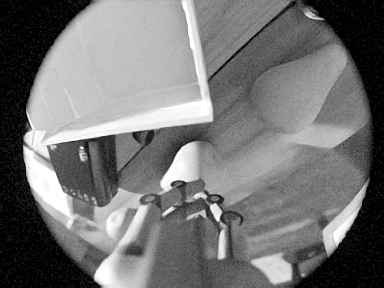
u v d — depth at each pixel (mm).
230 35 151
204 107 101
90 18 151
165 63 170
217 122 200
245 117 192
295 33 140
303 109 114
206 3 139
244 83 173
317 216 1396
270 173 229
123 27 155
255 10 136
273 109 122
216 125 203
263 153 214
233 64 165
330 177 1149
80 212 374
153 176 264
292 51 149
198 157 167
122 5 143
